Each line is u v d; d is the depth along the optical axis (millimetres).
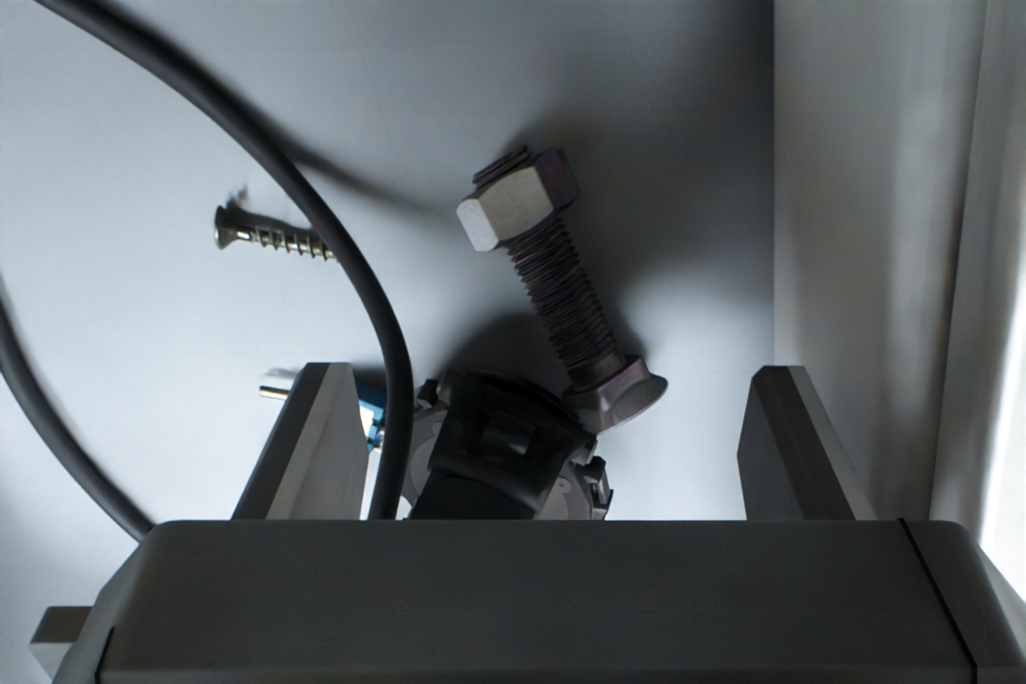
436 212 190
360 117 180
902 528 97
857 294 133
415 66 175
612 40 174
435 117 180
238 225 186
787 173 164
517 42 174
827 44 132
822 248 148
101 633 88
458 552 93
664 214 193
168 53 169
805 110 147
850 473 124
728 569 92
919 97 106
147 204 187
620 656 84
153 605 87
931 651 85
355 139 182
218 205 188
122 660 82
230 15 169
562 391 214
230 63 173
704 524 96
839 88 129
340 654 83
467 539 94
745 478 155
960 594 90
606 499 200
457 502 157
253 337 204
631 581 90
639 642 85
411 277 198
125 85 175
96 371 207
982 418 112
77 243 191
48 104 176
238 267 195
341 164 184
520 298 202
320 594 88
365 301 176
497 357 209
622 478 228
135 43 167
